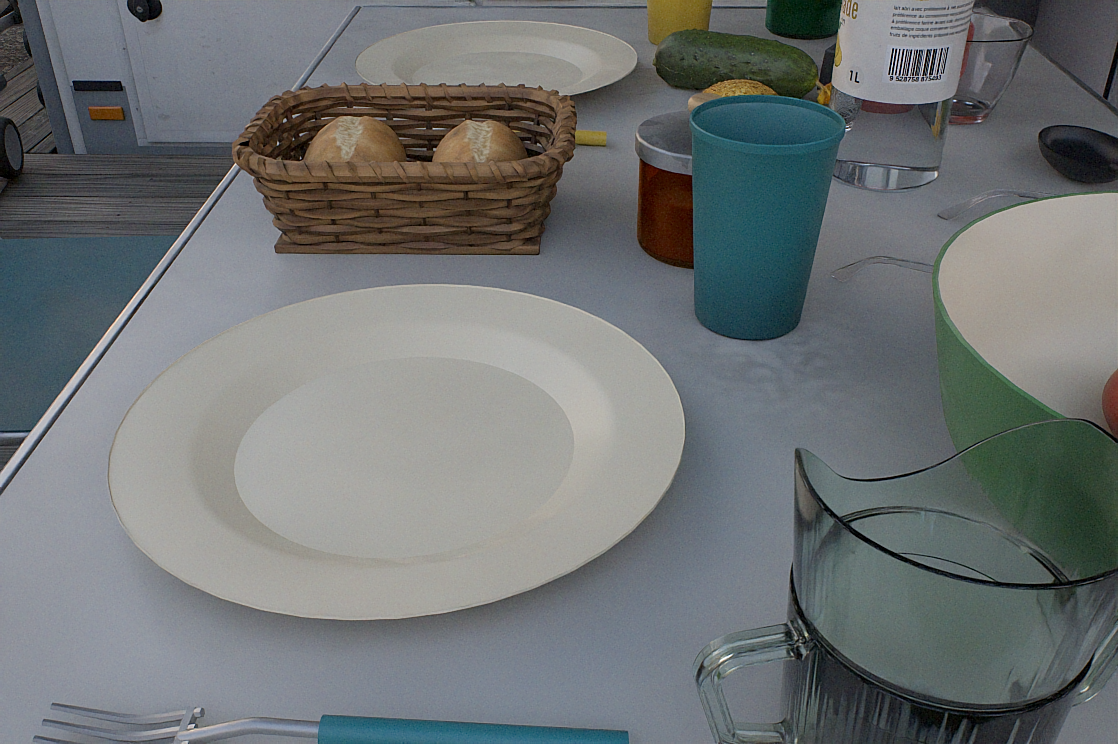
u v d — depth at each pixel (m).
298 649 0.387
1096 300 0.500
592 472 0.453
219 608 0.405
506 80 0.947
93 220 2.442
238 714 0.362
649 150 0.614
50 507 0.456
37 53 2.691
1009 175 0.765
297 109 0.725
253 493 0.457
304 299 0.612
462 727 0.341
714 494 0.461
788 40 1.067
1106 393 0.460
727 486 0.466
